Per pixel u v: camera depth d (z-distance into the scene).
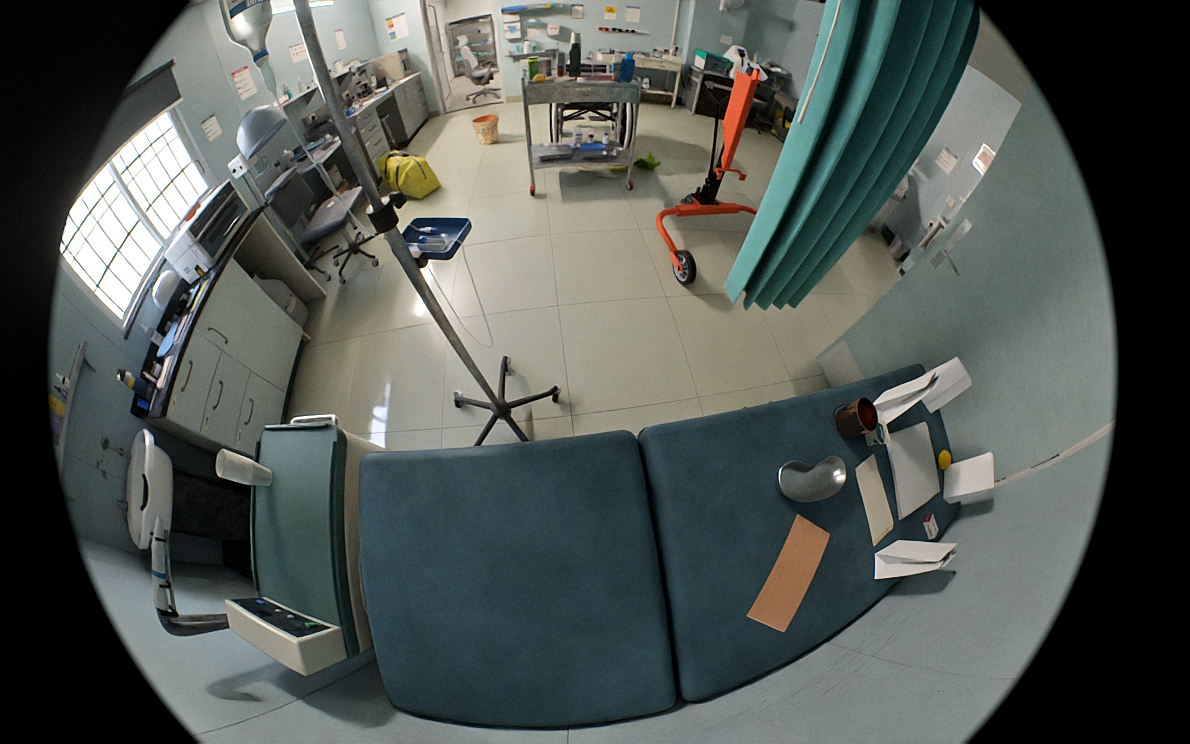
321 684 0.256
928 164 1.255
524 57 2.786
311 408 1.274
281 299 1.275
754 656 0.353
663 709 0.315
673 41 2.610
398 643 0.356
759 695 0.283
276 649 0.189
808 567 0.429
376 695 0.309
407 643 0.359
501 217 1.931
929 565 0.249
